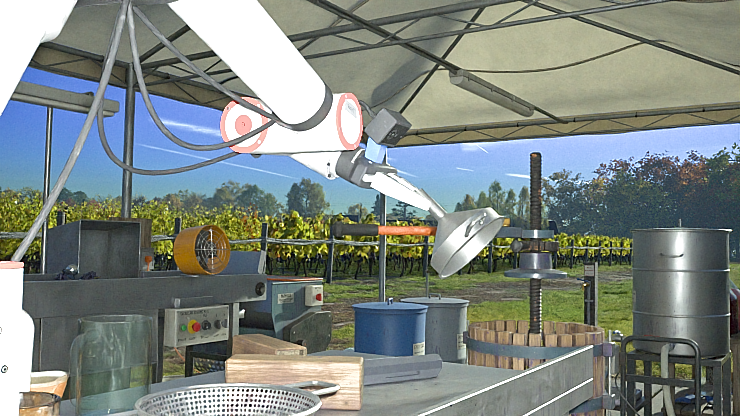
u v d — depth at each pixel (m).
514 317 11.047
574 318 10.576
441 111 6.318
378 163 1.073
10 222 13.247
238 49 0.787
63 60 4.037
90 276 2.925
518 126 6.175
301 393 0.807
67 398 3.343
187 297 3.128
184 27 4.130
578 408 1.756
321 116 0.930
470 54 5.488
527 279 24.184
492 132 6.355
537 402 1.053
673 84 5.201
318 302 3.864
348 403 1.021
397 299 14.857
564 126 5.998
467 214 0.986
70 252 3.367
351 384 1.023
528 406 1.021
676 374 6.143
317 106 0.917
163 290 3.017
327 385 0.852
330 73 5.171
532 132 6.158
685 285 3.401
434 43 5.324
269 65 0.824
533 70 5.353
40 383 0.905
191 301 3.110
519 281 23.592
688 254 3.405
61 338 2.606
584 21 4.784
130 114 4.358
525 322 2.101
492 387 0.913
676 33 4.167
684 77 5.120
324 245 19.730
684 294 3.400
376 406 1.053
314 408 0.722
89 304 2.709
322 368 1.026
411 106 6.426
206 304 3.185
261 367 1.030
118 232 3.724
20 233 11.900
